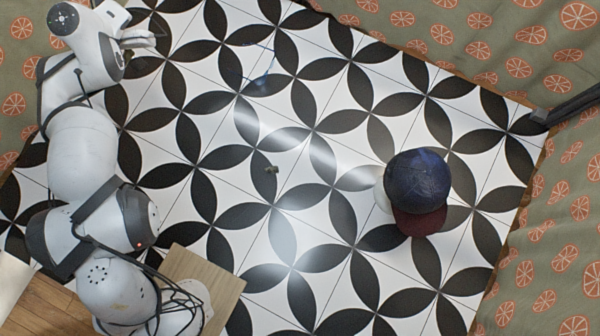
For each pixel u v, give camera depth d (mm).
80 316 2038
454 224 1282
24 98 1263
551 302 938
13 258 2096
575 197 1046
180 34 1444
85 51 789
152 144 1355
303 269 1258
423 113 1366
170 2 1474
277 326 1222
